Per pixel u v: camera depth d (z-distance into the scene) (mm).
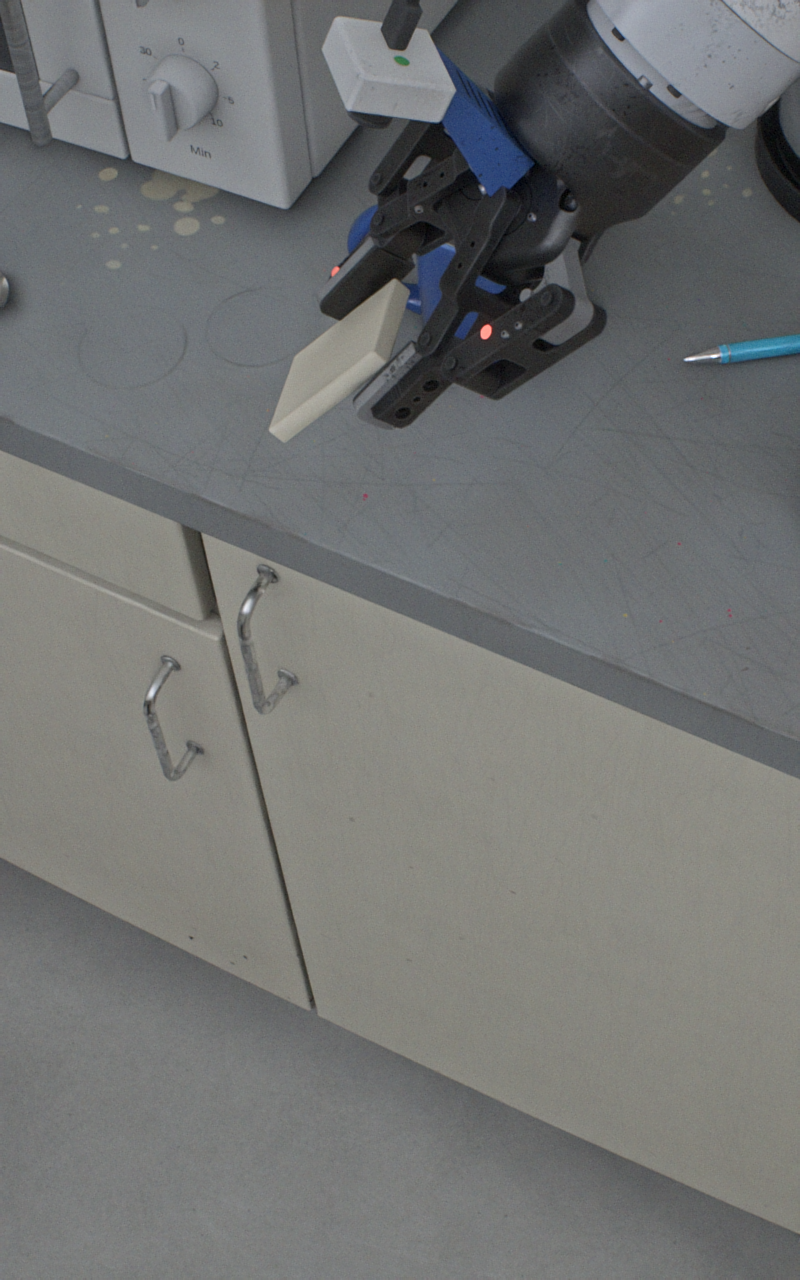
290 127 1033
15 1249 1671
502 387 682
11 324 1061
